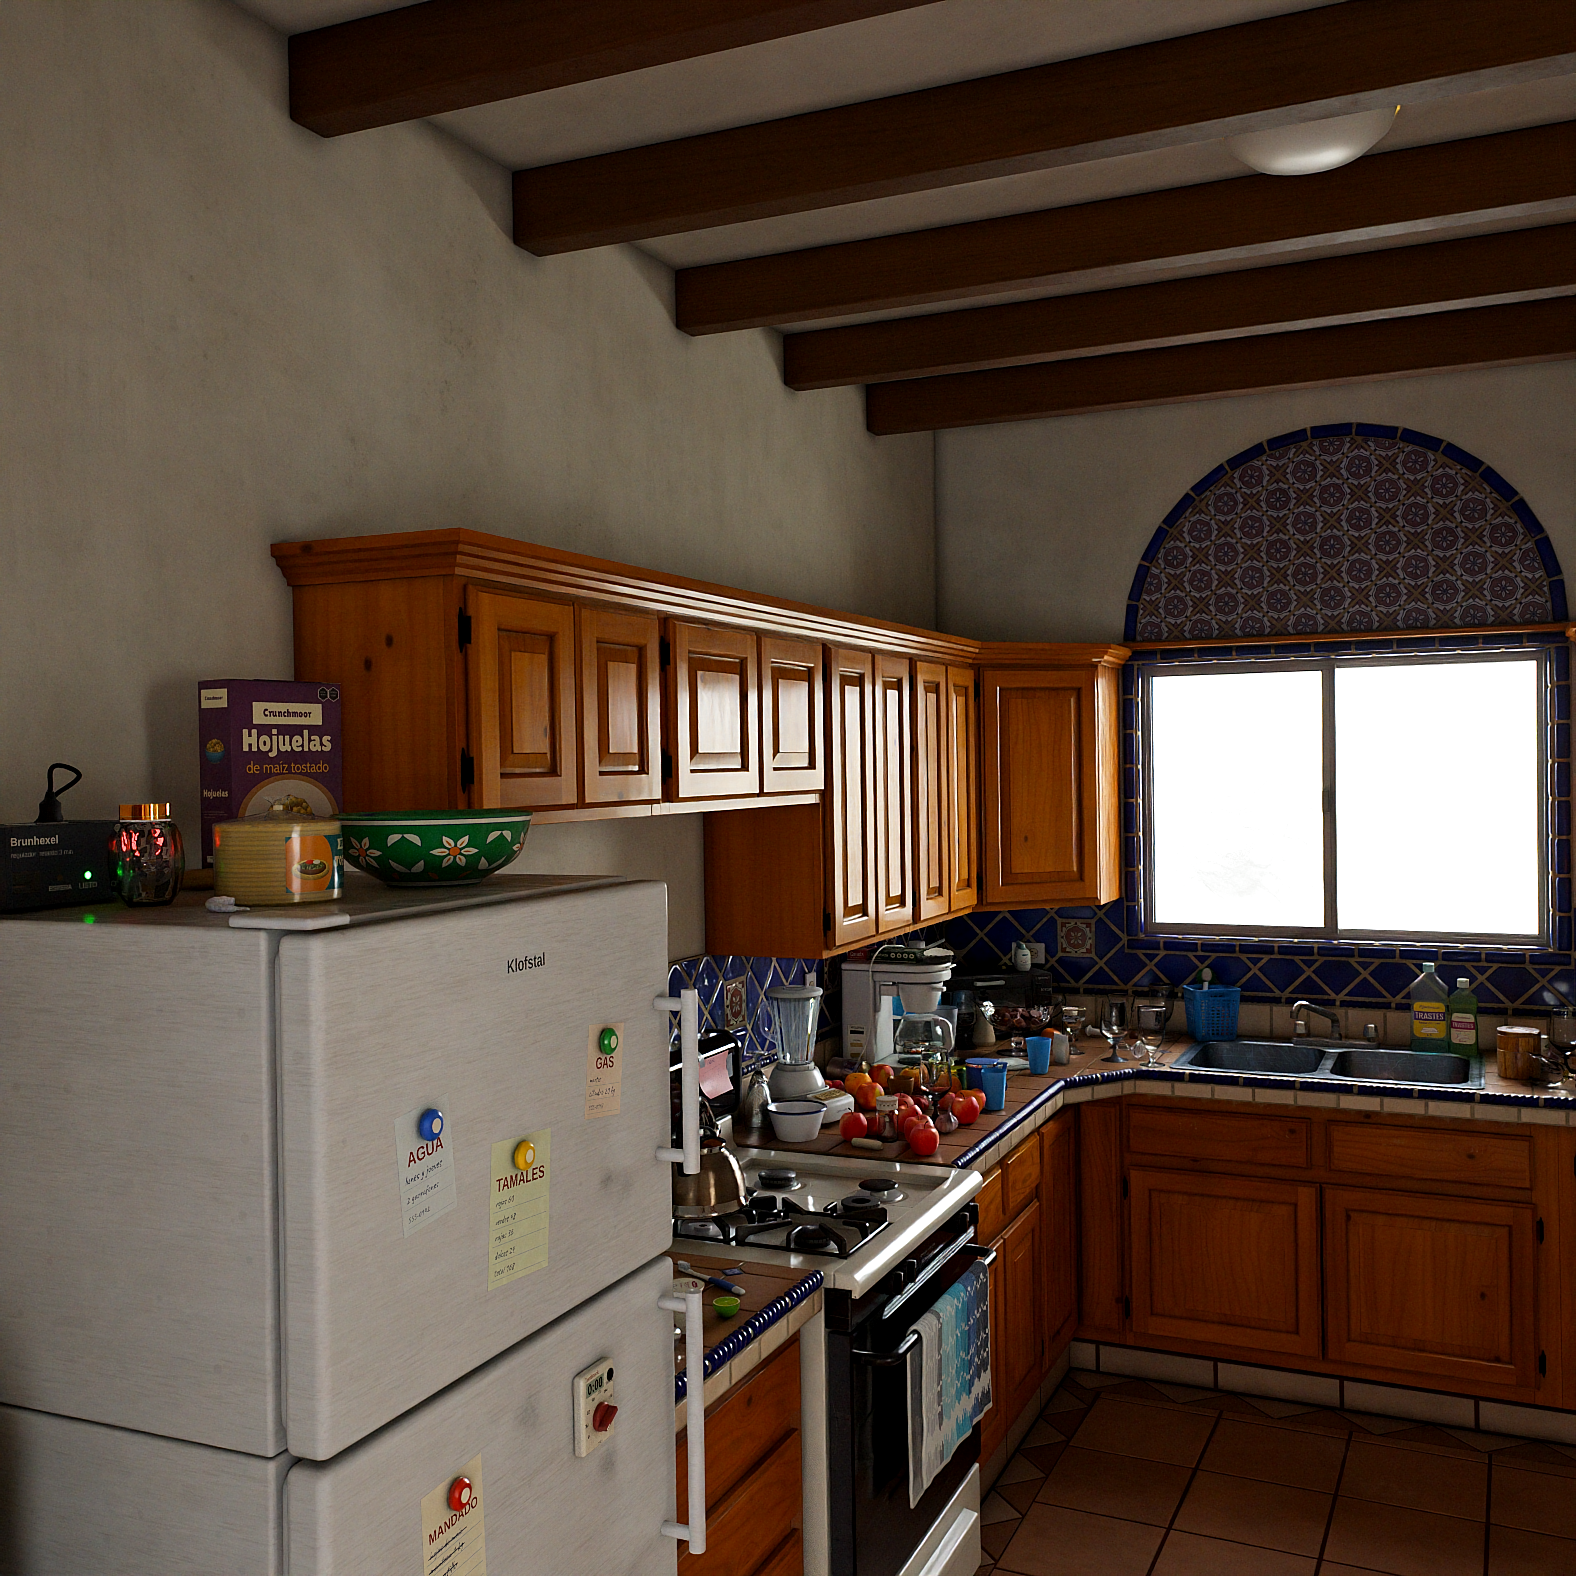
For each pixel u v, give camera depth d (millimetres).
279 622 2464
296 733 2174
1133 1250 4563
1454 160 2994
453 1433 1660
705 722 3083
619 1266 1978
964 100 2686
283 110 2487
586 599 2715
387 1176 1562
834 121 2784
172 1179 1549
